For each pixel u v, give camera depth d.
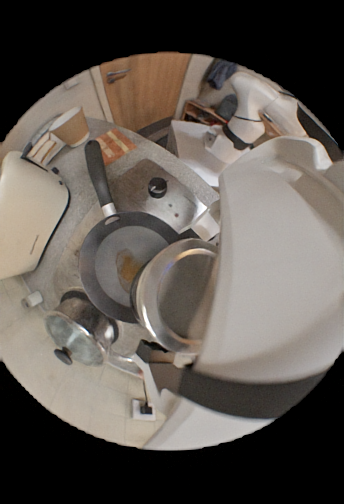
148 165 0.199
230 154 0.298
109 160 0.188
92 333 0.138
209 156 0.338
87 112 0.227
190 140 0.322
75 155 0.171
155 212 0.211
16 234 0.073
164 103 0.519
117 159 0.193
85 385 0.101
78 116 0.074
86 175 0.187
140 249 0.201
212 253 0.074
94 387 0.113
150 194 0.198
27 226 0.095
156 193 0.185
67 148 0.160
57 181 0.136
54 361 0.095
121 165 0.196
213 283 0.068
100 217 0.198
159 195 0.194
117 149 0.186
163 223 0.177
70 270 0.198
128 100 0.317
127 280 0.203
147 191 0.205
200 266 0.069
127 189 0.199
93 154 0.119
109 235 0.192
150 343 0.053
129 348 0.232
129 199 0.202
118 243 0.195
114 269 0.198
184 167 0.214
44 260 0.188
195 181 0.220
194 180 0.219
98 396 0.089
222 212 0.051
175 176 0.214
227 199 0.052
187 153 0.328
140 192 0.203
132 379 0.225
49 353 0.103
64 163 0.168
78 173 0.182
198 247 0.070
